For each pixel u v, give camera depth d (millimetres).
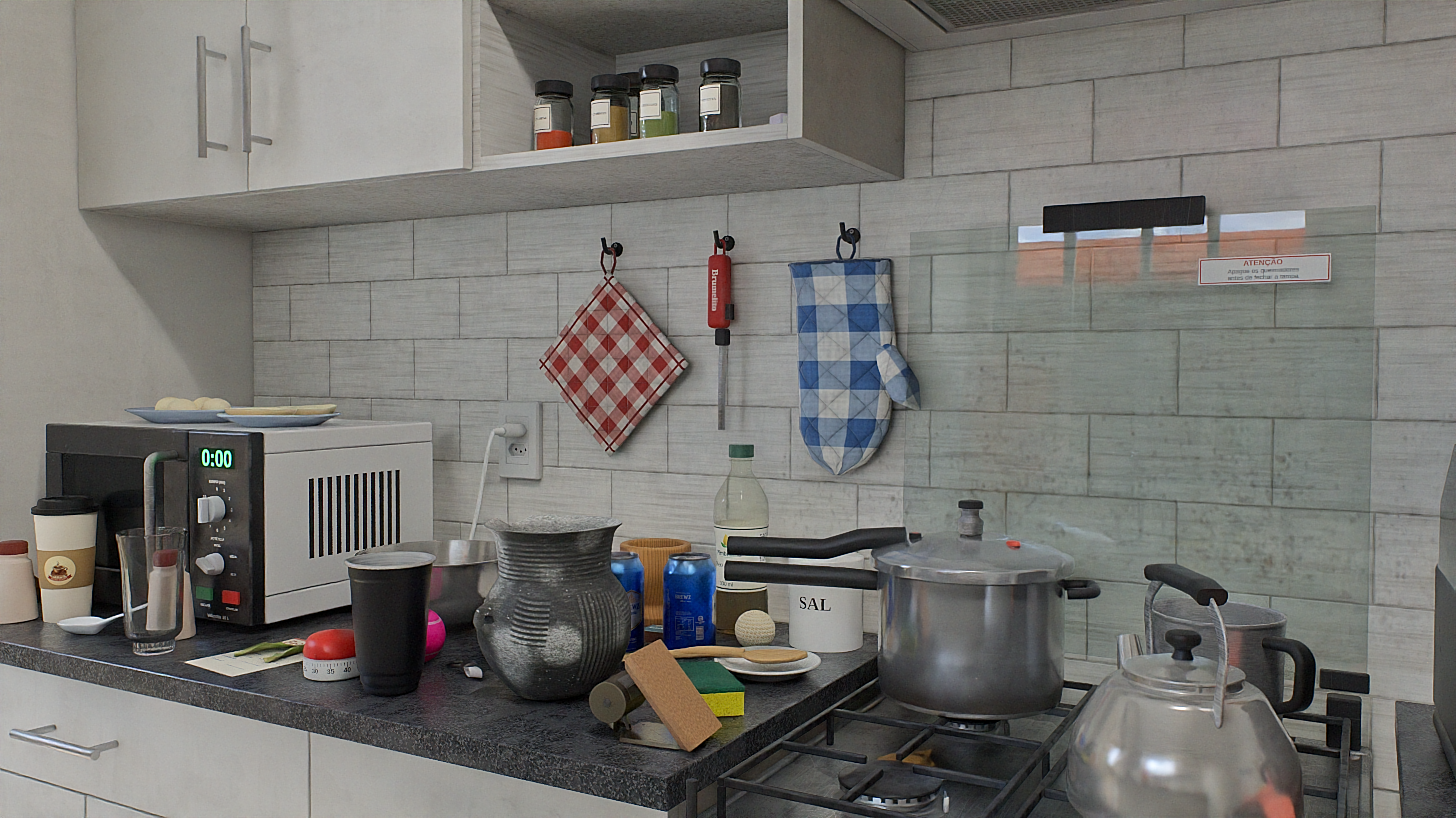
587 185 1552
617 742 1083
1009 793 978
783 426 1585
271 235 2079
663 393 1651
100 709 1413
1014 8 1305
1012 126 1421
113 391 1880
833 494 1551
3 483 1732
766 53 1575
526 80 1518
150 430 1589
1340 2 1246
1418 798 951
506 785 1102
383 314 1949
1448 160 1201
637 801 1004
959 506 1254
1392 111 1224
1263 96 1284
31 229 1761
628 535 1715
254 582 1501
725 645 1463
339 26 1528
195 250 2006
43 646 1451
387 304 1944
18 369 1748
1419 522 1221
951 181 1461
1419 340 1217
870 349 1485
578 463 1757
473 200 1695
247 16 1615
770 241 1588
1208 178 1314
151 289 1935
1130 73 1352
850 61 1334
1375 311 1236
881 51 1417
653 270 1683
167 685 1317
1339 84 1248
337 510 1619
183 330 1988
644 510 1700
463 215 1857
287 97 1580
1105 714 911
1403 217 1222
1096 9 1305
